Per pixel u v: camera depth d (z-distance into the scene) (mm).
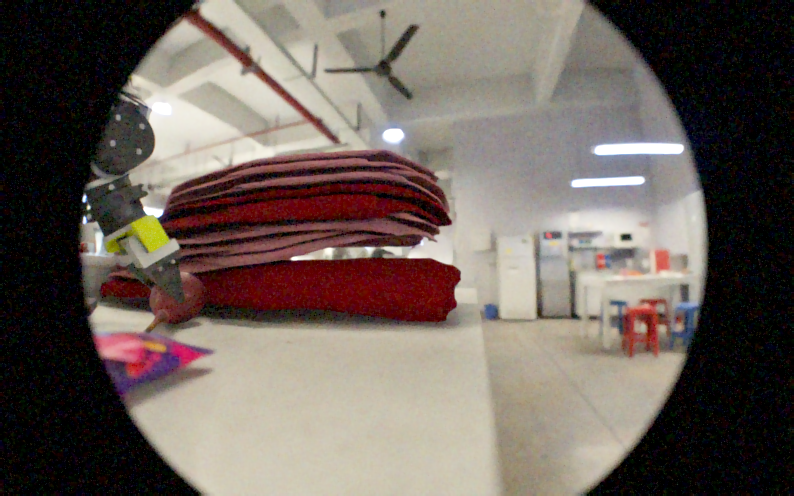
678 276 2406
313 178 442
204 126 6874
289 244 429
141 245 234
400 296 338
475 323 340
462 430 106
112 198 241
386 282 365
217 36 2842
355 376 170
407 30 2490
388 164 451
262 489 70
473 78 5399
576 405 1545
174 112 6048
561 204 5010
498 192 5369
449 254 15081
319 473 81
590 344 2858
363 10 3078
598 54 4354
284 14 3445
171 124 6569
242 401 129
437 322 351
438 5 3005
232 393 137
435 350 226
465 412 121
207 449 86
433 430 107
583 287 3241
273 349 227
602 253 4591
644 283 2525
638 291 4018
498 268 4985
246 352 215
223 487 68
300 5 2941
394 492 73
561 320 4386
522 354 2687
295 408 125
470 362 193
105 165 207
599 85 4694
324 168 478
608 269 4174
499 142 5442
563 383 1900
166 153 7171
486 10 3742
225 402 126
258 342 249
